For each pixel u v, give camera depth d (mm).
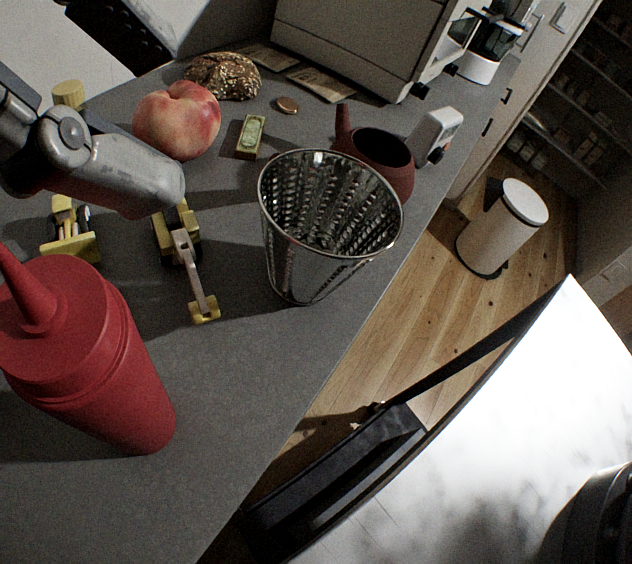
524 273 1819
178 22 431
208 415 245
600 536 237
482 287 1660
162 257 287
